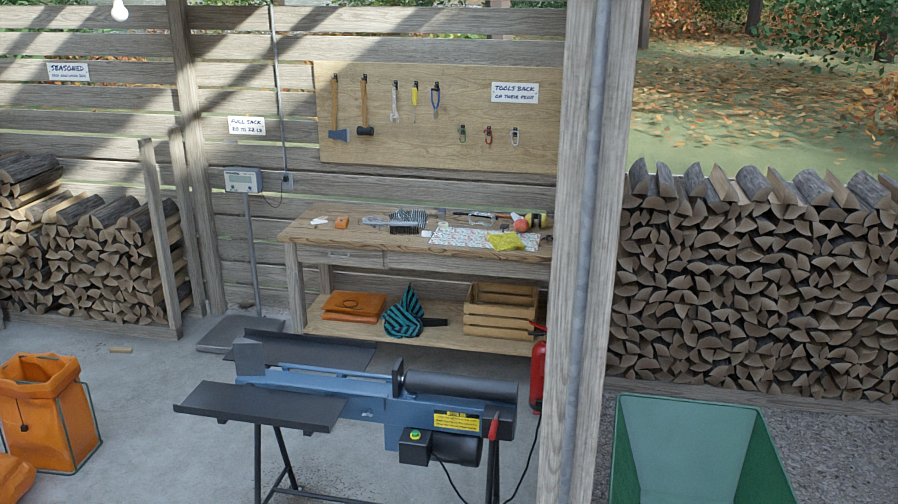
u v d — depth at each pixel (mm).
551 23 3704
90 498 3169
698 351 3878
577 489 1148
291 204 4432
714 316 3719
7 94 4547
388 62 3961
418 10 3817
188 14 4088
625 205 3527
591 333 1034
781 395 3747
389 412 2634
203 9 4058
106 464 3384
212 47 4137
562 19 3685
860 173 3574
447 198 4204
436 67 3899
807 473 3317
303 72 4083
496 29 3773
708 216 3485
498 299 4206
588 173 923
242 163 4391
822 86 12635
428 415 2602
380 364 4223
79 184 4701
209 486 3249
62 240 4337
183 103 4239
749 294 3652
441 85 3932
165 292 4332
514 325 3920
